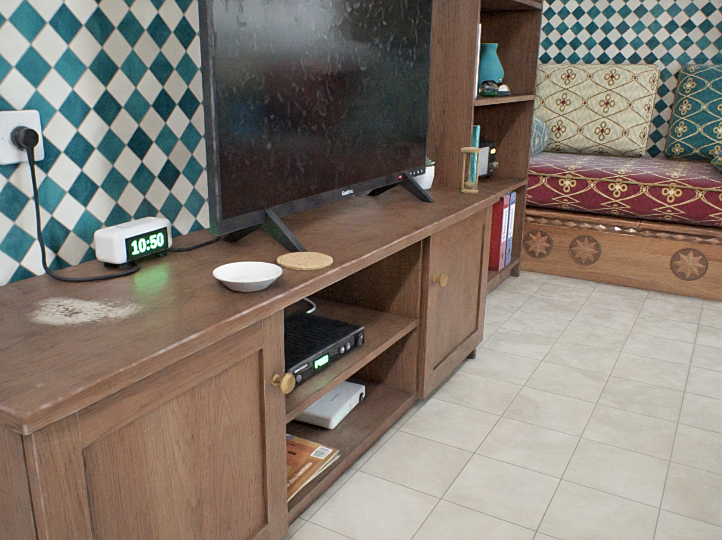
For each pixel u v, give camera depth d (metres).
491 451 1.553
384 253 1.307
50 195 1.149
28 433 0.665
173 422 0.882
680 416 1.725
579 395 1.829
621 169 2.736
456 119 2.106
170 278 1.087
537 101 3.238
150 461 0.856
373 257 1.268
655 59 3.104
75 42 1.145
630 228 2.697
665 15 3.040
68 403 0.701
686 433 1.643
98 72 1.194
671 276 2.667
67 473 0.733
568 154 3.185
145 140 1.313
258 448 1.068
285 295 1.026
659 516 1.333
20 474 0.715
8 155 1.060
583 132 3.109
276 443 1.098
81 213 1.209
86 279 1.062
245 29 1.129
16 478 0.721
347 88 1.446
